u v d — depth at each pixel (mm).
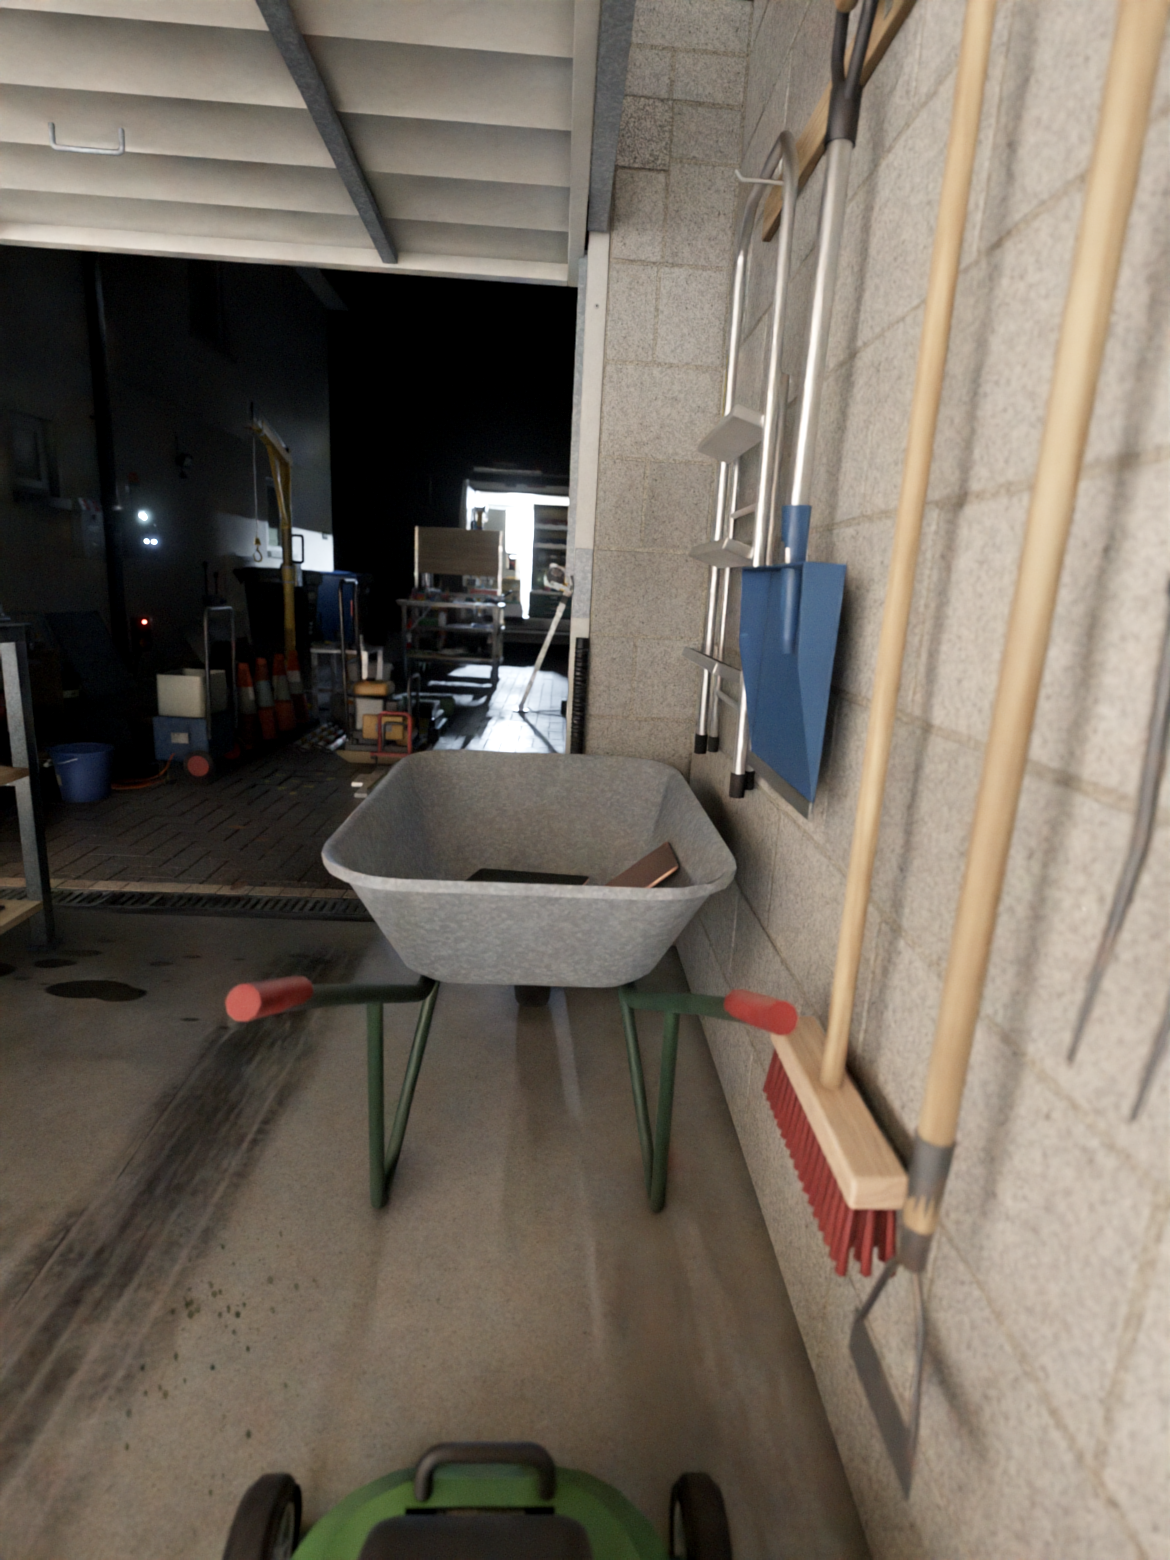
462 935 1198
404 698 6159
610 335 2024
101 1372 1051
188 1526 888
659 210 1965
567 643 10993
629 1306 1190
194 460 8266
